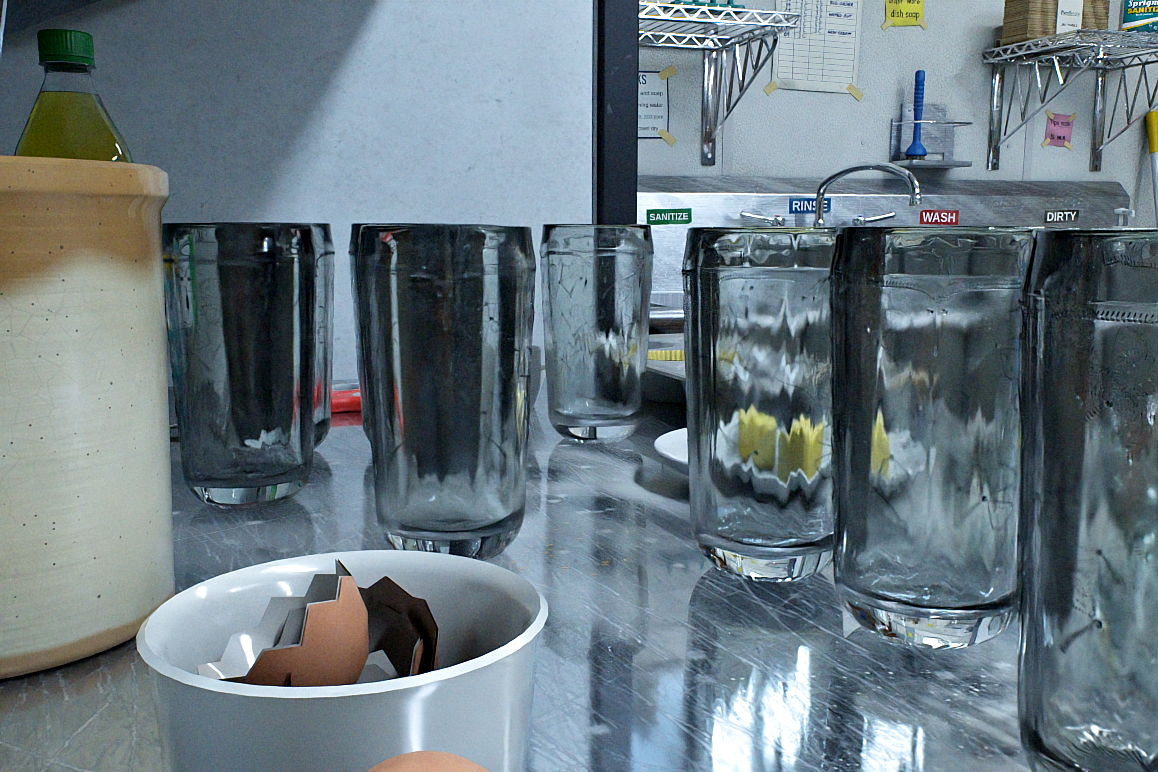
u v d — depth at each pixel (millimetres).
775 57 2438
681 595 423
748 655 365
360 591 284
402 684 221
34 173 326
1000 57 2545
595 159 1123
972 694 337
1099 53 2703
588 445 702
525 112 1086
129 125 978
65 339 341
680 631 386
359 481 604
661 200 2355
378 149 1047
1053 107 2688
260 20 999
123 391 361
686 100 2391
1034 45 2546
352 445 700
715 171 2435
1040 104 2676
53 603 347
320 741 220
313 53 1017
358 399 821
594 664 357
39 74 951
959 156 2625
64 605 350
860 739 307
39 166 327
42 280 334
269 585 292
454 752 232
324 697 216
